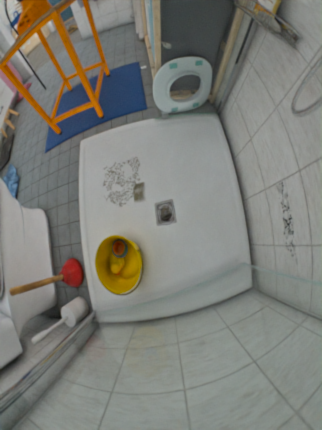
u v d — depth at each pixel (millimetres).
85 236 645
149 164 700
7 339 160
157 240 656
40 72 902
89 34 904
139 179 689
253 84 384
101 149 712
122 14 812
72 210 681
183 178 692
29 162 725
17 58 510
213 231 661
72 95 784
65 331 484
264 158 456
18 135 770
